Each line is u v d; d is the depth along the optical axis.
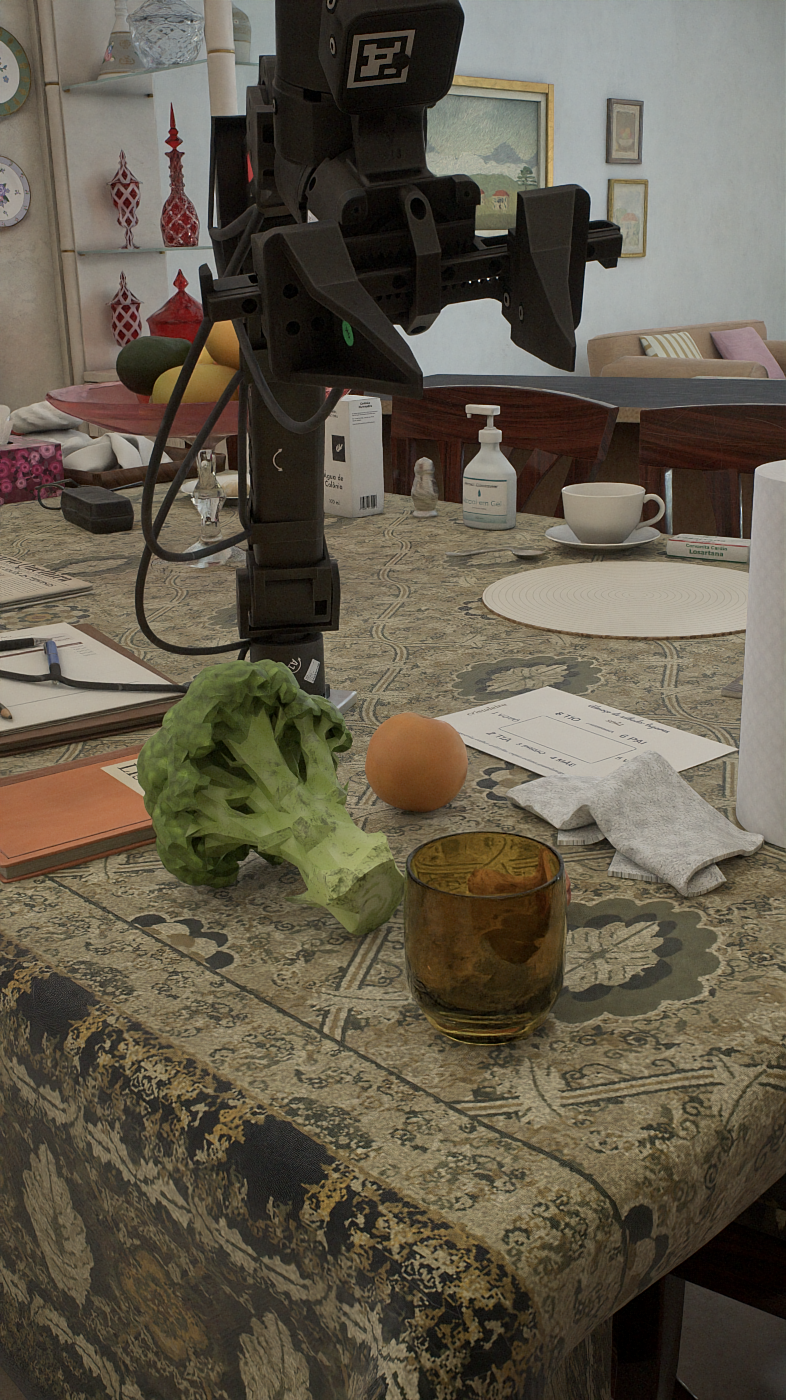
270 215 0.687
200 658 1.314
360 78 0.508
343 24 0.487
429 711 1.145
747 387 2.849
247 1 5.074
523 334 0.542
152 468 0.762
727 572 1.582
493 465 1.850
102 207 4.575
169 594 1.568
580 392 2.843
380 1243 0.530
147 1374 0.710
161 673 1.228
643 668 1.245
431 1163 0.571
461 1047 0.660
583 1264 0.534
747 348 6.972
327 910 0.803
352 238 0.525
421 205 0.528
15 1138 0.751
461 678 1.231
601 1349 0.926
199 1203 0.608
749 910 0.788
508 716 1.124
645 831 0.854
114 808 0.923
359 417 1.950
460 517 1.970
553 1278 0.521
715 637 1.337
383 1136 0.591
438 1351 0.496
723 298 7.558
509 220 6.245
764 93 7.430
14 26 4.363
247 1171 0.584
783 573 0.821
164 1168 0.625
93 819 0.906
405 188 0.527
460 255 0.540
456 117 5.891
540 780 0.952
